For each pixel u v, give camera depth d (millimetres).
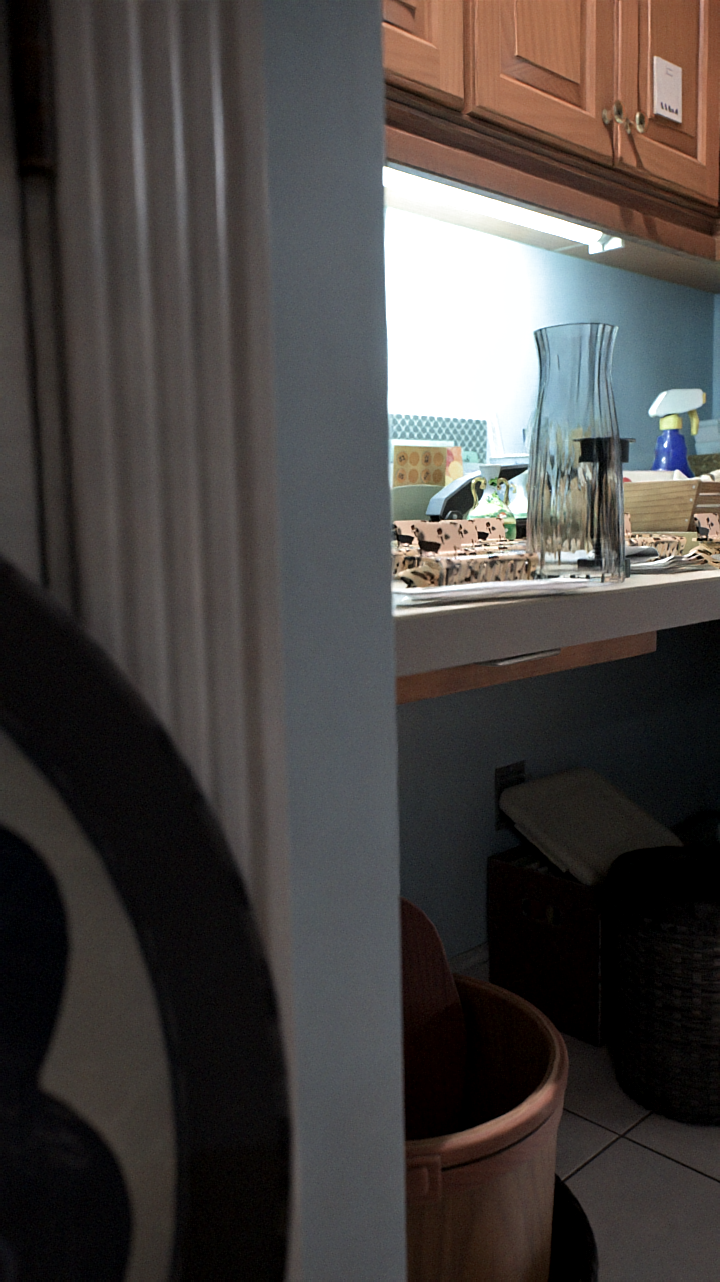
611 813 1887
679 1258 1219
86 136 348
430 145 1166
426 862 1740
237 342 392
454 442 1525
